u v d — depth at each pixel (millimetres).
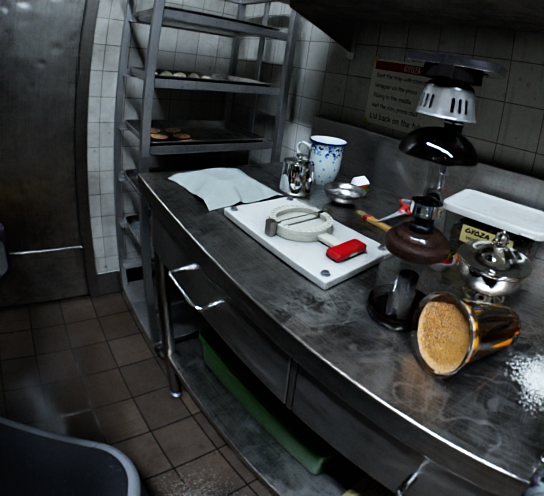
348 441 305
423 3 676
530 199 680
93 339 955
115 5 1098
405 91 941
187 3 1315
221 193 690
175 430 711
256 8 1441
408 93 935
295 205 654
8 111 869
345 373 300
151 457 588
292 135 1265
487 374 301
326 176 901
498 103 764
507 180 719
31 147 953
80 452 385
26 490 225
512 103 741
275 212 603
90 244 1163
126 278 1182
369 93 1026
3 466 241
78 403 662
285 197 743
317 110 1176
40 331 868
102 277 1216
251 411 657
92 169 1149
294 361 369
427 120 895
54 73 980
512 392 270
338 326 376
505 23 686
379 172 964
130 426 666
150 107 832
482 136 792
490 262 440
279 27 1326
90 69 1081
